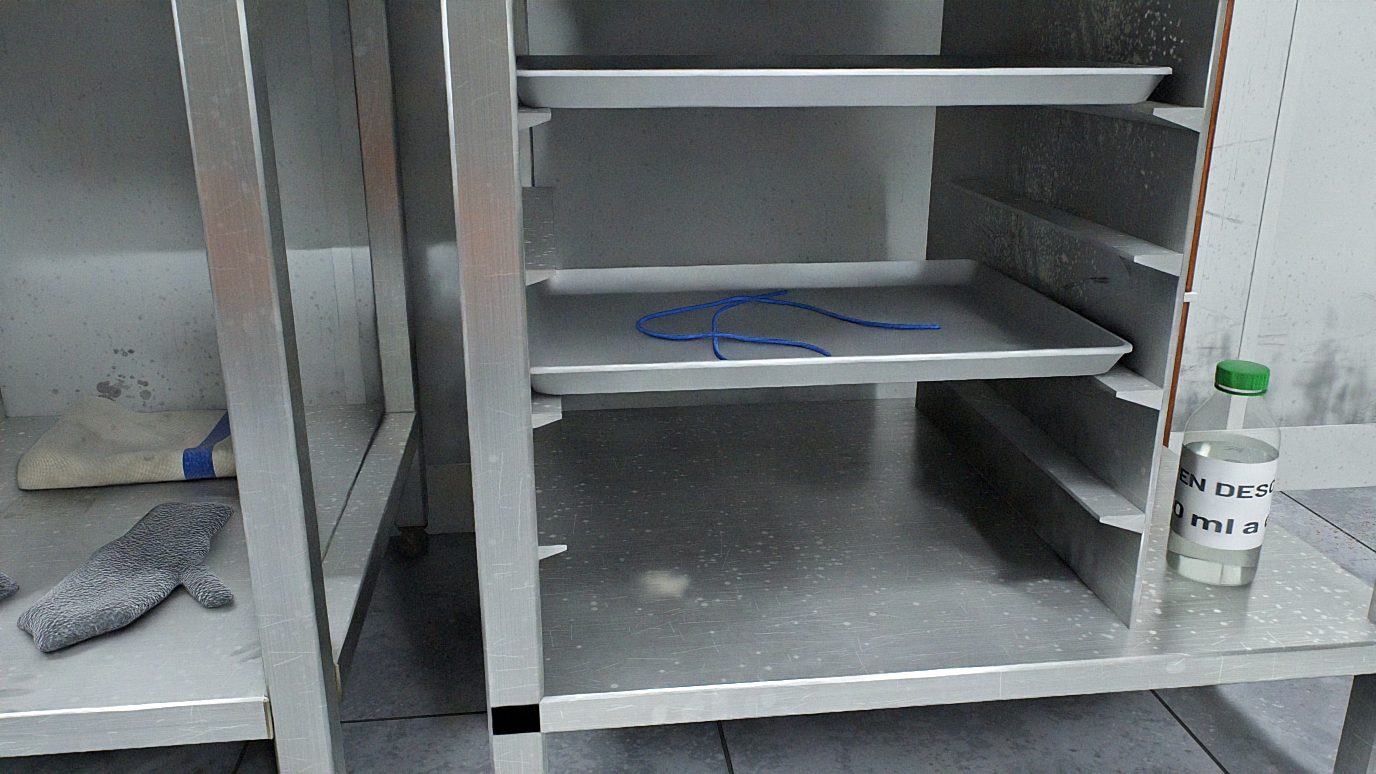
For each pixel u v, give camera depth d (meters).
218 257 0.688
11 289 1.335
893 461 1.215
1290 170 1.486
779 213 1.420
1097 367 0.839
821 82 0.743
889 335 0.949
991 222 1.122
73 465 1.133
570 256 1.405
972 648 0.852
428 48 1.307
